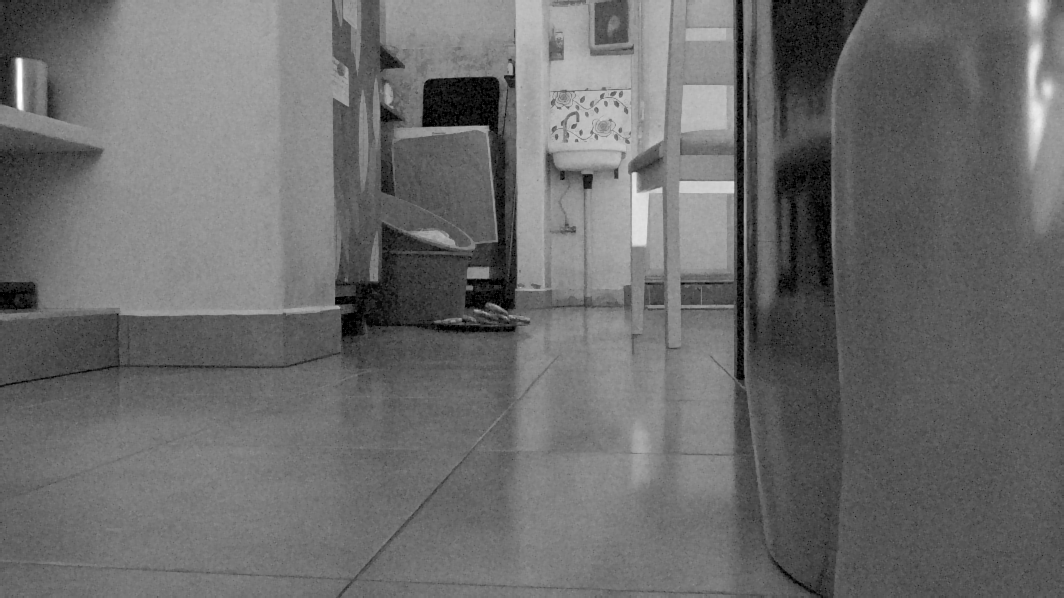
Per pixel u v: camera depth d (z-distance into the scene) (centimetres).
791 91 37.0
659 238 445.6
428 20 485.6
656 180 189.4
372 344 189.3
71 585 39.7
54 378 125.6
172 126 141.8
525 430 80.6
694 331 228.1
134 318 142.9
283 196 141.3
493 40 481.3
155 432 80.3
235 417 89.4
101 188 143.7
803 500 37.6
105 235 143.9
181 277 142.4
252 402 100.0
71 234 144.7
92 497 56.1
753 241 41.2
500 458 68.0
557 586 39.7
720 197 441.1
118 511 52.6
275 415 90.3
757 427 41.8
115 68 142.8
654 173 191.4
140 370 136.5
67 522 50.2
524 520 50.5
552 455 69.1
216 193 141.2
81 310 133.5
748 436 76.7
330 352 161.5
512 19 479.6
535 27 407.3
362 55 210.3
